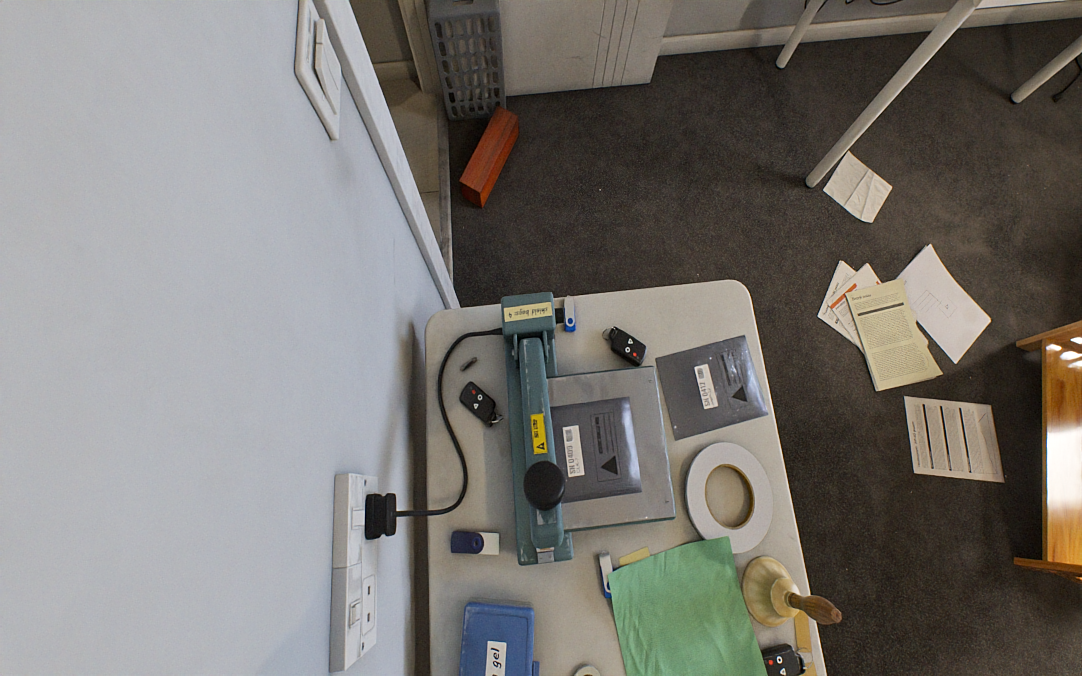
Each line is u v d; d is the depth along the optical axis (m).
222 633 0.277
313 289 0.434
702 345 0.779
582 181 1.702
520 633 0.627
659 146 1.739
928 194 1.690
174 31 0.271
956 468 1.451
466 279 1.606
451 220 1.662
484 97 1.680
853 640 1.333
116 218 0.223
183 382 0.259
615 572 0.683
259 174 0.353
